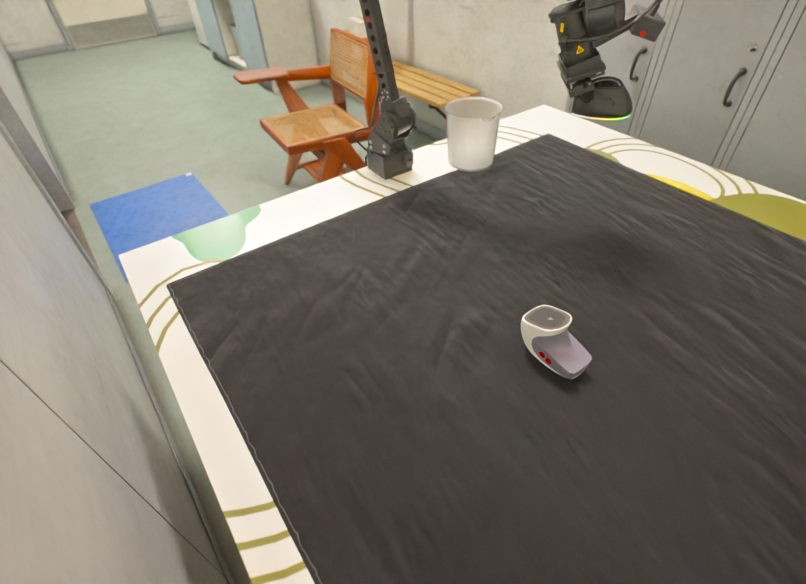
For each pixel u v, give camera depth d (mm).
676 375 743
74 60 4897
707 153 1420
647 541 559
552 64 2211
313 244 1036
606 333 815
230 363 785
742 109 1296
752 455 638
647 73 1457
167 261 1004
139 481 841
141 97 3969
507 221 1086
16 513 397
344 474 633
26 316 718
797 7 1112
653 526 572
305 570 546
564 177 1238
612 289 900
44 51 5072
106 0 5151
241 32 3854
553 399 715
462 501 601
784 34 1153
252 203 2593
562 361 723
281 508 600
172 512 962
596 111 879
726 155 1380
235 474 637
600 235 1035
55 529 448
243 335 833
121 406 1036
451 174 1264
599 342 799
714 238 1017
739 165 1364
